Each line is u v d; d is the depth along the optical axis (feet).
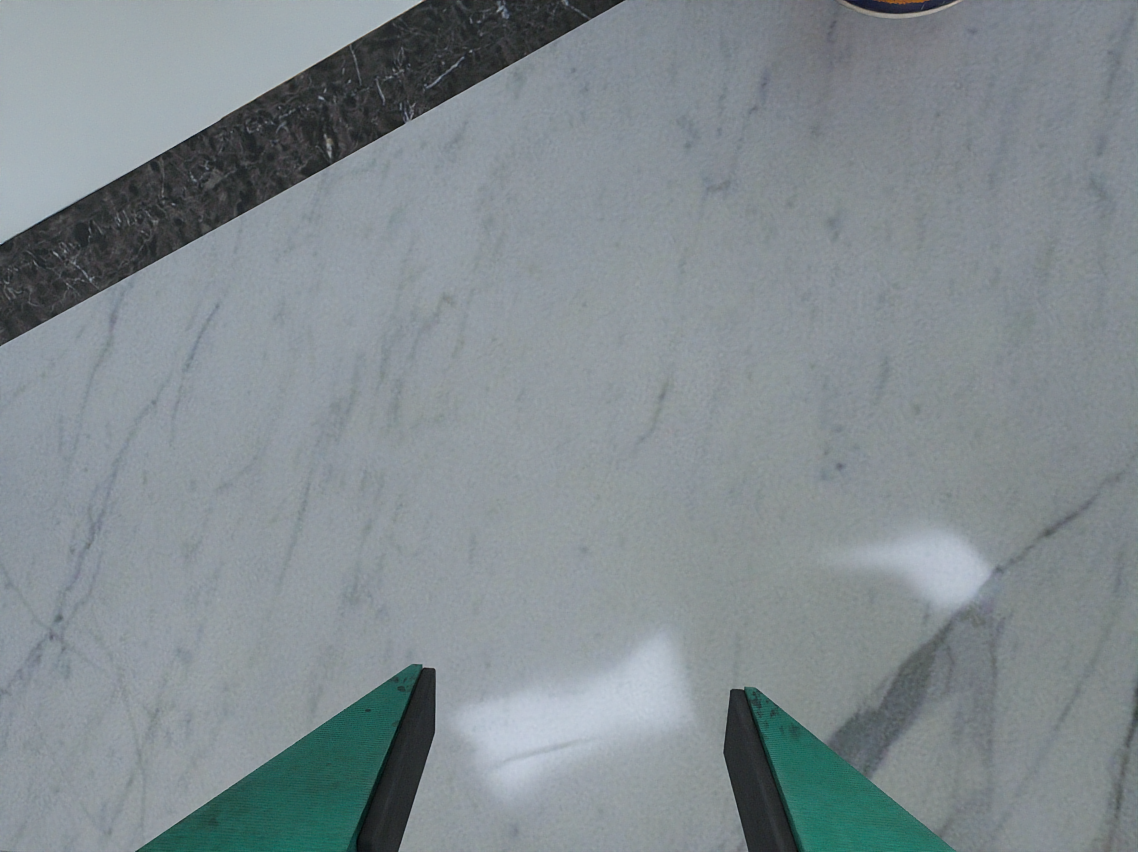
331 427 1.278
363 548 1.264
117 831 1.336
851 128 1.139
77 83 1.116
